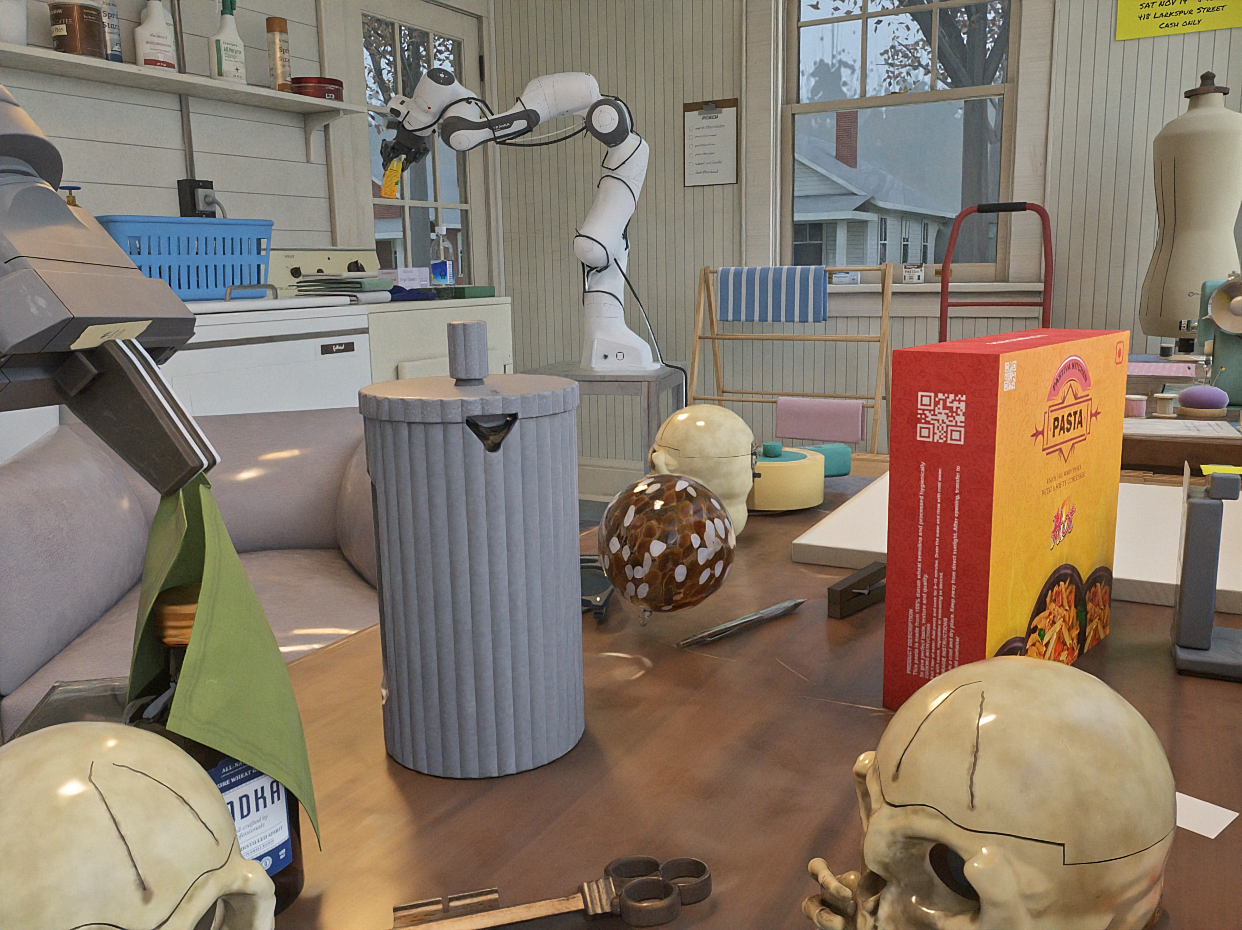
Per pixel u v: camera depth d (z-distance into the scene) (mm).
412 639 534
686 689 651
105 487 1767
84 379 397
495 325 3349
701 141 4048
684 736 586
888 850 327
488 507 516
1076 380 626
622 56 4158
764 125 3904
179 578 437
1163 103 3286
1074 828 303
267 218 3460
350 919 426
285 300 2579
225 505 1966
